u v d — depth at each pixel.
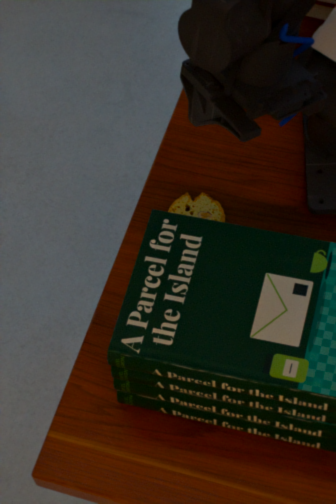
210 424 1.130
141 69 2.346
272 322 1.044
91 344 1.184
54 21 2.430
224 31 0.902
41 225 2.168
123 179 2.209
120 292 1.213
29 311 2.076
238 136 1.020
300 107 1.033
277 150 1.292
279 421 1.070
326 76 1.160
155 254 1.089
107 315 1.200
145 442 1.125
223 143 1.302
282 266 1.073
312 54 1.162
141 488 1.101
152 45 2.377
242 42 0.917
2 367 2.022
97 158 2.239
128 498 1.097
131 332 1.049
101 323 1.195
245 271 1.073
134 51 2.372
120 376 1.077
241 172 1.280
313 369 1.018
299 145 1.294
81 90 2.328
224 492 1.094
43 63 2.372
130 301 1.065
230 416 1.101
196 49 0.937
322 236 1.231
